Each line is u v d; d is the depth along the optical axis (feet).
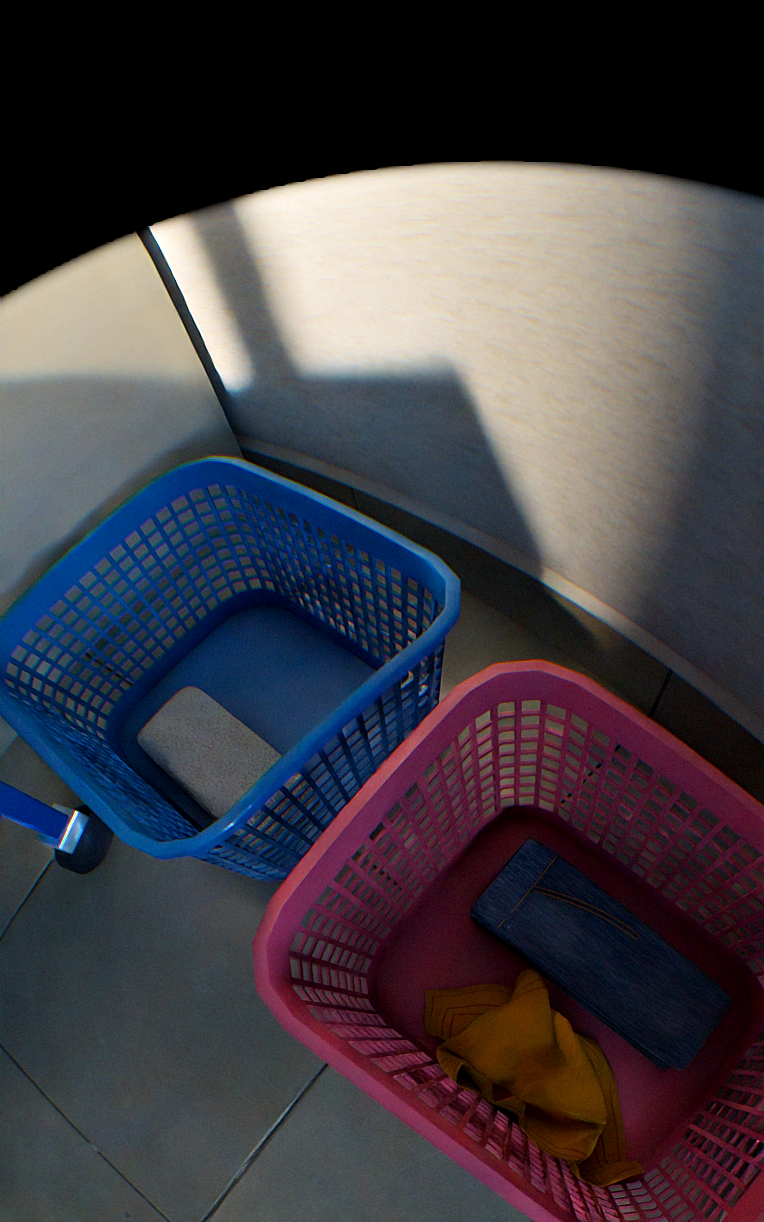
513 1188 1.374
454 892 2.032
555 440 1.028
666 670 1.686
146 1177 2.133
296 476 1.629
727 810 1.348
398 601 1.928
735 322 0.459
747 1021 2.072
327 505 1.197
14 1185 2.136
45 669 1.808
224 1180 2.134
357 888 2.042
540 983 1.904
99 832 1.906
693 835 2.027
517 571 1.642
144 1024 2.080
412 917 2.019
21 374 0.540
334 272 0.537
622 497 1.126
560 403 0.890
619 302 0.510
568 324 0.621
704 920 1.918
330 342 0.859
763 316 0.413
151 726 1.781
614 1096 2.091
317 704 1.959
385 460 1.390
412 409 1.096
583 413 0.896
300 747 1.277
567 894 1.905
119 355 0.732
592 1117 1.962
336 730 1.301
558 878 1.882
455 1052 1.968
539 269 0.461
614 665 1.838
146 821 1.455
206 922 2.048
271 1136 2.121
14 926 2.037
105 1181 2.134
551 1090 1.901
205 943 2.055
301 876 1.308
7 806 1.426
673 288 0.423
